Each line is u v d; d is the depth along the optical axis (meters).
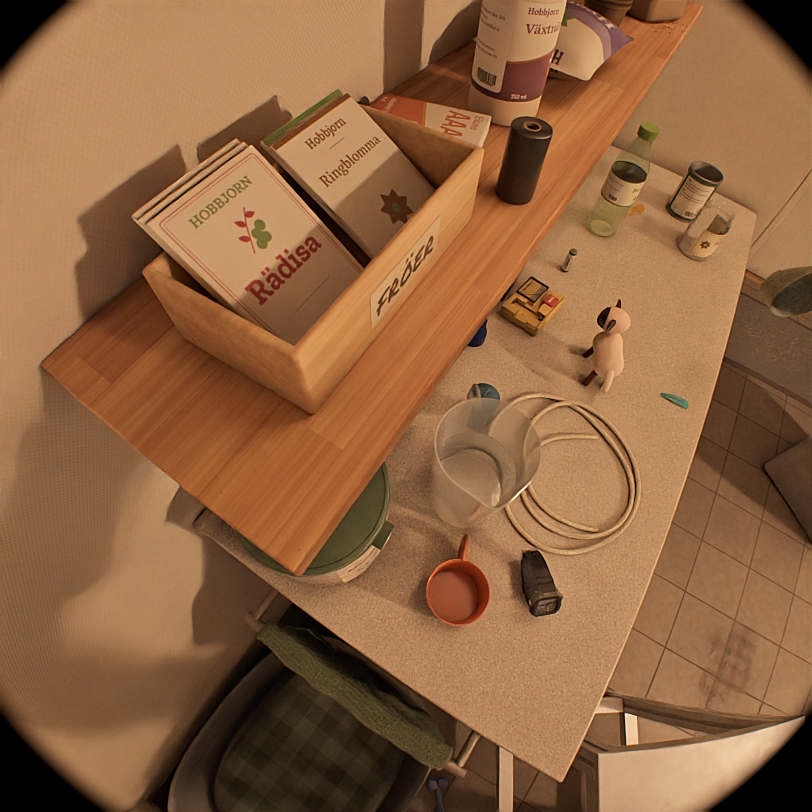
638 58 0.515
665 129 0.965
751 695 1.226
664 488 0.627
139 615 0.534
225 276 0.235
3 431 0.262
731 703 1.218
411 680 0.501
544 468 0.635
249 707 1.173
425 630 0.528
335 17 0.322
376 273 0.234
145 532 0.462
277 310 0.250
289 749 1.094
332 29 0.327
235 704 1.063
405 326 0.287
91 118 0.217
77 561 0.385
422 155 0.312
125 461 0.383
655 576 1.415
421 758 0.526
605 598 0.552
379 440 0.248
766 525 1.505
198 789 1.004
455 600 0.543
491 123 0.409
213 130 0.290
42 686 0.411
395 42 0.399
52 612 0.382
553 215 0.348
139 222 0.218
